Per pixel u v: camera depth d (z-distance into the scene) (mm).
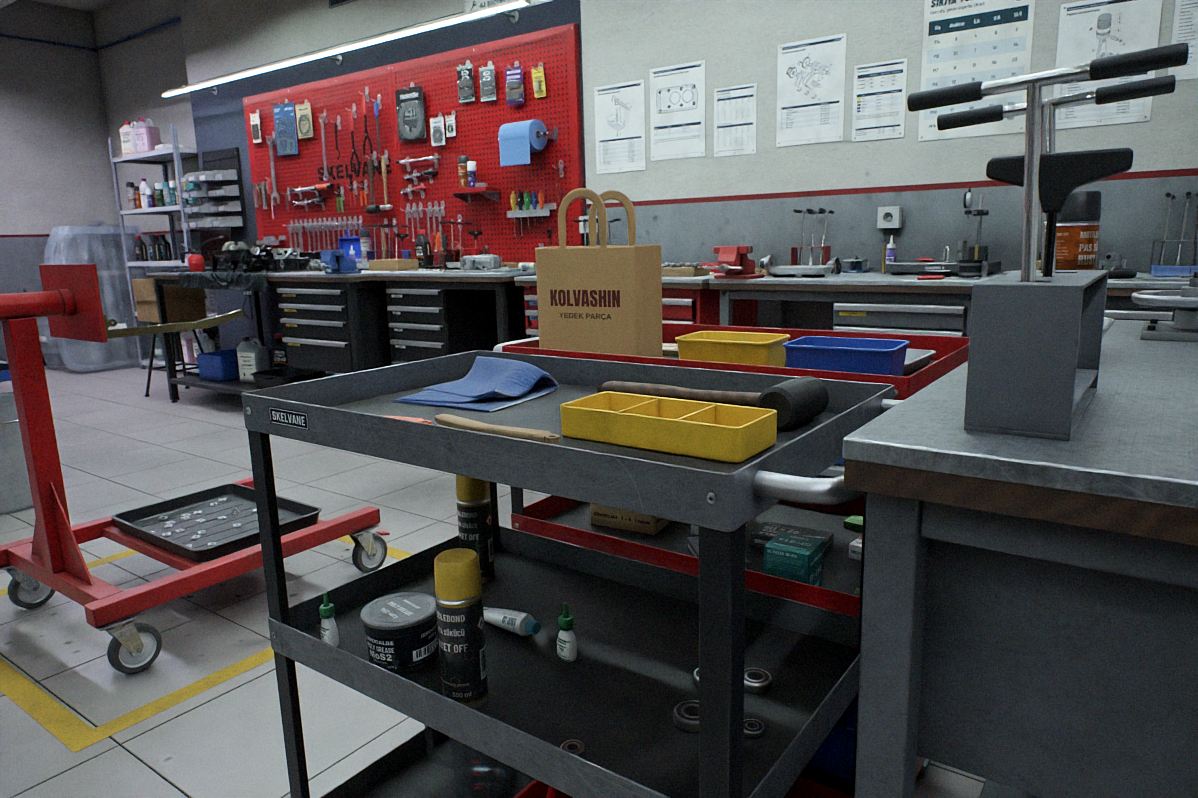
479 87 4380
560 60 4034
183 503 2679
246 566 2216
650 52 3767
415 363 1303
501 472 796
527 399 1186
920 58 3088
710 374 1146
